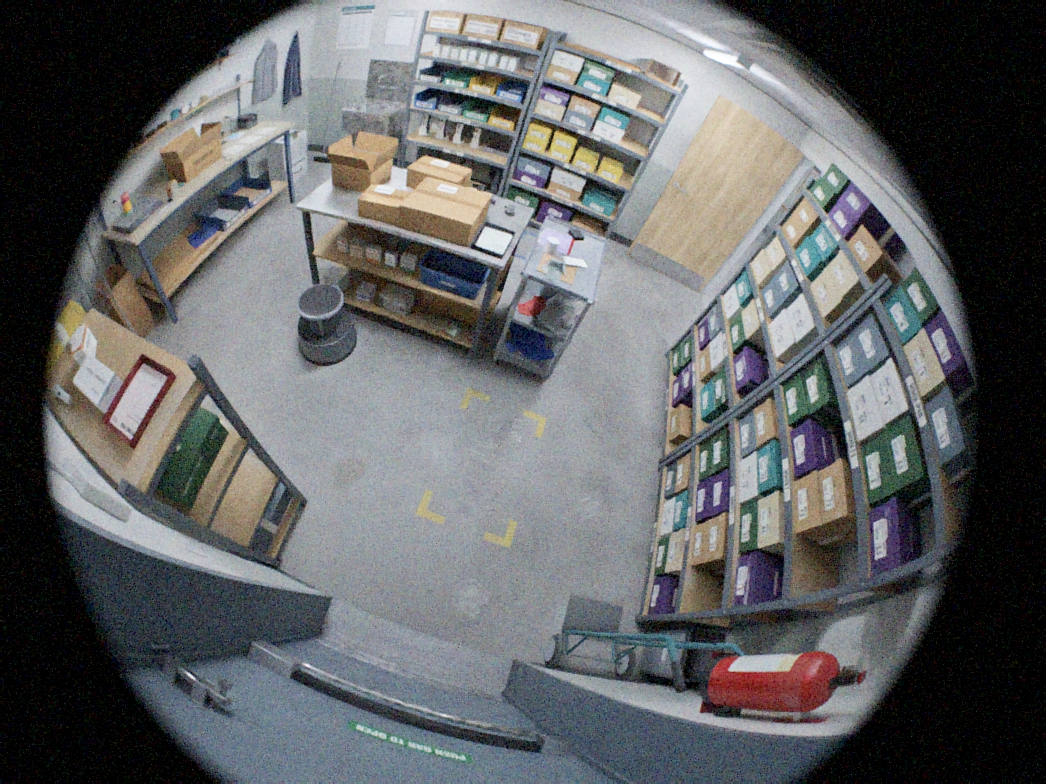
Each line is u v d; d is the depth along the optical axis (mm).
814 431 1323
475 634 1845
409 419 2324
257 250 2647
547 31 1988
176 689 327
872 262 1043
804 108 1395
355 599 1774
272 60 1912
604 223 3713
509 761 698
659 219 3278
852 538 1123
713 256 3383
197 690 351
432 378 2495
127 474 645
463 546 2057
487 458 2336
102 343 747
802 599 1011
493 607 1937
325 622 1668
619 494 2443
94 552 240
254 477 1458
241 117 2036
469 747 743
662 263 3683
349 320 2304
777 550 1387
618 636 1386
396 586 1864
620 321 3218
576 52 1965
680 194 2976
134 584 328
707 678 740
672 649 1023
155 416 738
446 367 2561
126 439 675
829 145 1699
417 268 2246
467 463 2289
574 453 2501
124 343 780
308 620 1384
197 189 1709
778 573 1381
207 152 1699
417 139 2983
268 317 2390
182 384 801
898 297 893
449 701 1227
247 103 2121
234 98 1881
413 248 2325
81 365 636
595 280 2055
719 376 2251
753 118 2054
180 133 1566
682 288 3773
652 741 623
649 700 970
